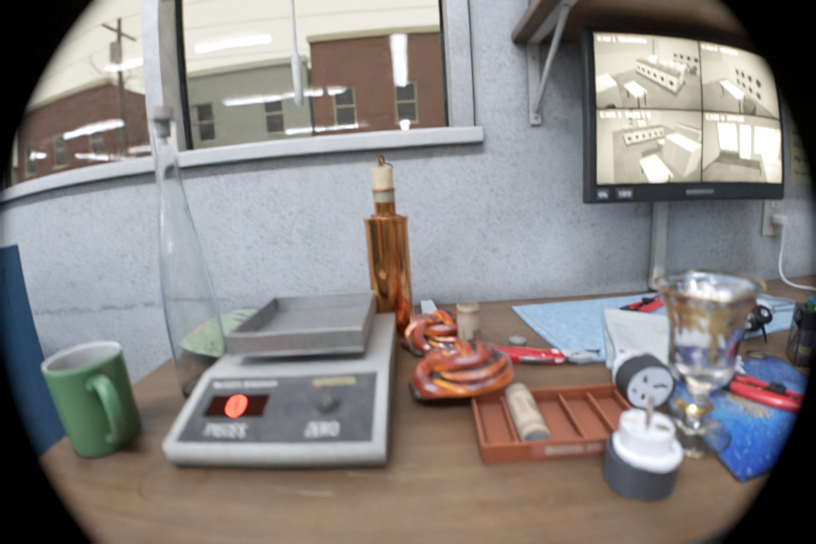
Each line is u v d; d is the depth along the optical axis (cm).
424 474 28.9
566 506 24.3
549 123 66.7
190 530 23.5
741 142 55.1
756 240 71.0
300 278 73.4
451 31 70.0
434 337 51.8
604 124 55.1
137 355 77.5
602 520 22.7
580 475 27.1
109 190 69.6
